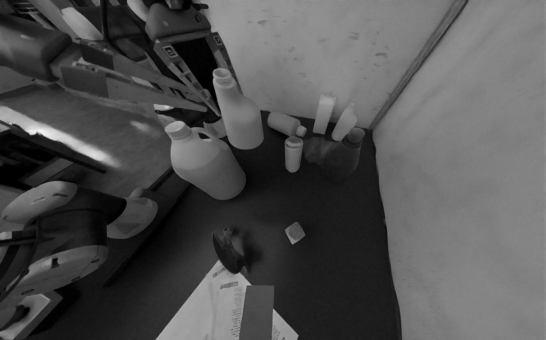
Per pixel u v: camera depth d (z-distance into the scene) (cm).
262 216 43.7
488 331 17.2
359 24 42.1
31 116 214.5
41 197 24.5
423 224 29.8
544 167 16.1
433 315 23.8
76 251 21.8
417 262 28.6
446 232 24.8
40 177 122.3
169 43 16.9
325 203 46.2
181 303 31.6
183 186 48.6
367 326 29.1
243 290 32.8
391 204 41.7
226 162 34.6
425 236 28.5
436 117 33.3
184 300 31.9
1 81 247.8
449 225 24.7
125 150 163.7
